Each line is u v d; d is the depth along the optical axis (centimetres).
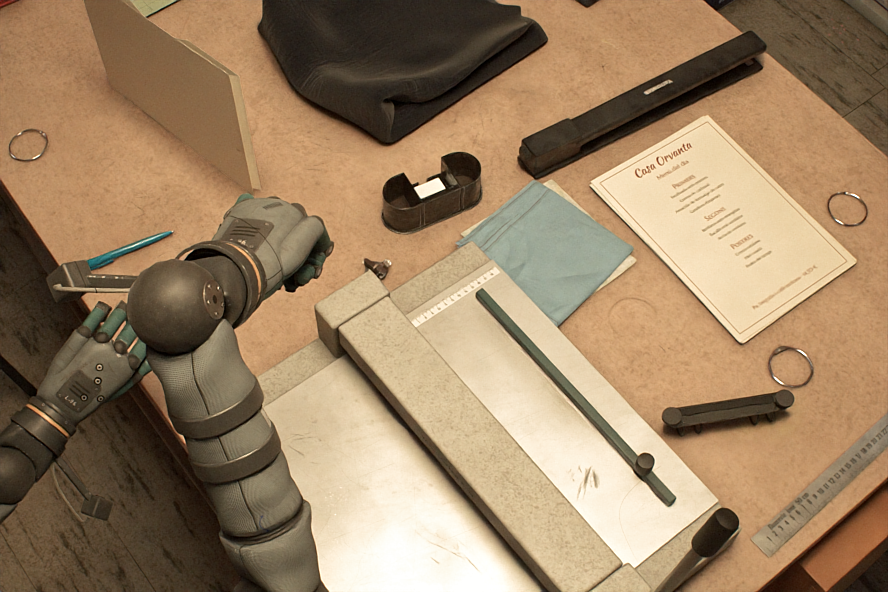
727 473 137.8
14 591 225.5
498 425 127.1
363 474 131.9
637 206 156.2
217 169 159.7
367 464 132.5
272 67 169.1
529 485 123.6
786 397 138.1
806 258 152.3
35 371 250.4
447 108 165.3
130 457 240.6
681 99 165.7
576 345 146.4
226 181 158.7
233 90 140.8
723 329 147.6
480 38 168.6
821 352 146.0
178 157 160.7
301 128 163.3
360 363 133.4
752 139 163.1
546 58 170.3
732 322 147.3
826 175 160.1
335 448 133.4
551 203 156.1
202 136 155.7
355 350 132.0
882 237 155.0
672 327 147.7
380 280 150.9
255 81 167.7
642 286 150.7
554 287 149.6
